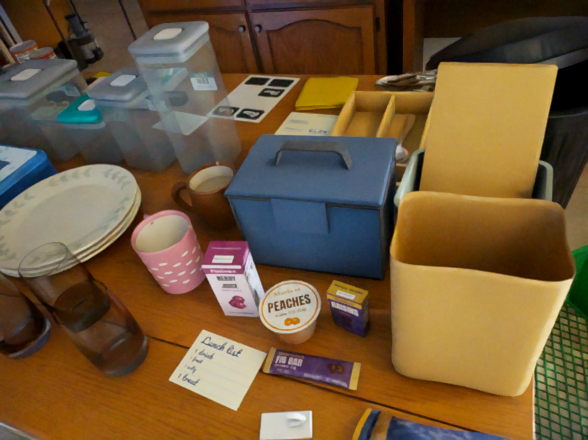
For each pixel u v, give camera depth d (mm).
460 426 437
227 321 577
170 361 546
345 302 497
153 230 626
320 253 579
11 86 879
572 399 1131
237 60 2193
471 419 440
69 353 581
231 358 534
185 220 613
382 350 510
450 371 444
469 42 1207
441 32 2153
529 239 406
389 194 552
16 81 896
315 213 518
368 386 482
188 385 517
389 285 577
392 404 463
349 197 500
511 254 425
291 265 619
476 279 337
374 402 470
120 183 800
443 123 542
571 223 1557
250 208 558
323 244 563
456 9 2058
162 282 608
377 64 1962
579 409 1106
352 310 501
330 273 603
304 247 579
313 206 510
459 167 540
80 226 737
